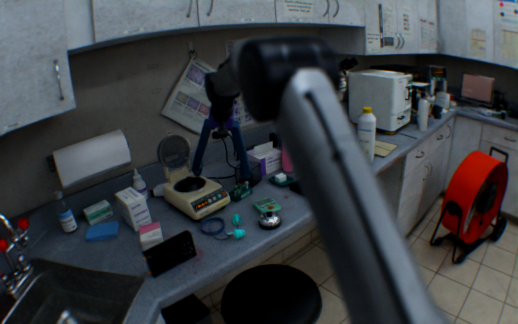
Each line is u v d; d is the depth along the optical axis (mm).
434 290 1603
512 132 1808
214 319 1624
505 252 1724
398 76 1570
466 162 1690
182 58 1200
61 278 760
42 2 534
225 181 1264
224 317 991
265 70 343
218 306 1721
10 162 823
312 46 366
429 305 238
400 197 1658
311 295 1020
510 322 1163
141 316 624
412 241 2093
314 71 354
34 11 528
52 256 817
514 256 1653
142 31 760
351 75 1704
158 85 1167
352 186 286
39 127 879
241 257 834
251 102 398
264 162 1269
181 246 791
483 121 2024
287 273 1135
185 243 799
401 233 280
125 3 696
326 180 305
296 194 1123
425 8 1993
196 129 1326
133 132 1152
